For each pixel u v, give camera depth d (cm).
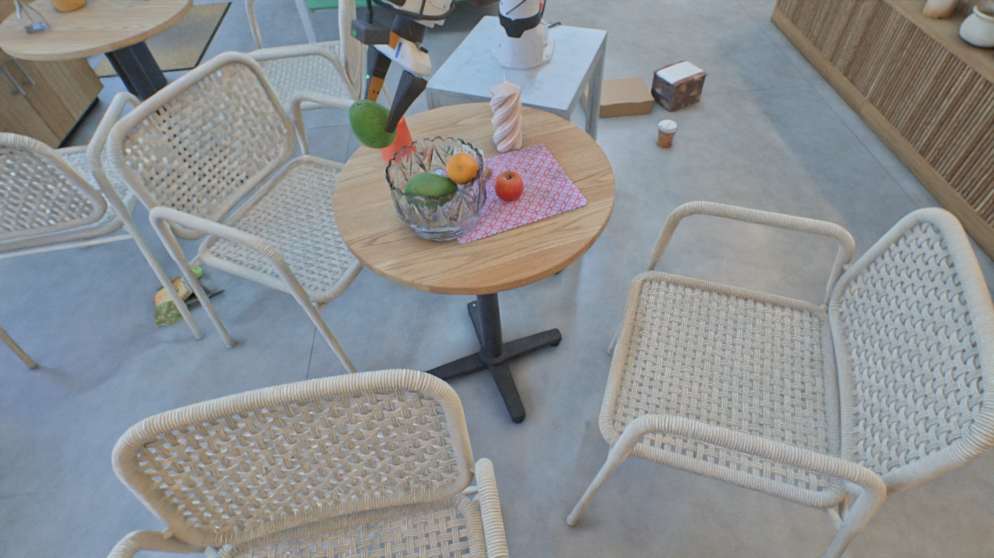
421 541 95.9
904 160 224.7
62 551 138.7
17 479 151.7
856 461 95.6
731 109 257.2
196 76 137.2
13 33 171.3
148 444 75.6
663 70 254.1
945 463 74.6
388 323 182.2
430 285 95.5
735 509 138.7
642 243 201.8
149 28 169.7
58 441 158.8
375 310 186.1
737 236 202.2
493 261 98.5
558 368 168.1
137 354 178.0
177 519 85.1
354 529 97.9
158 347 179.6
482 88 150.5
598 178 112.7
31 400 168.2
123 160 123.4
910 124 220.3
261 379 169.9
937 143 207.6
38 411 165.6
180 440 157.4
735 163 230.5
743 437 82.7
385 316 184.2
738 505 139.4
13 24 175.8
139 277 200.8
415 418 83.5
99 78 302.0
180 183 137.9
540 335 170.9
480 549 93.6
